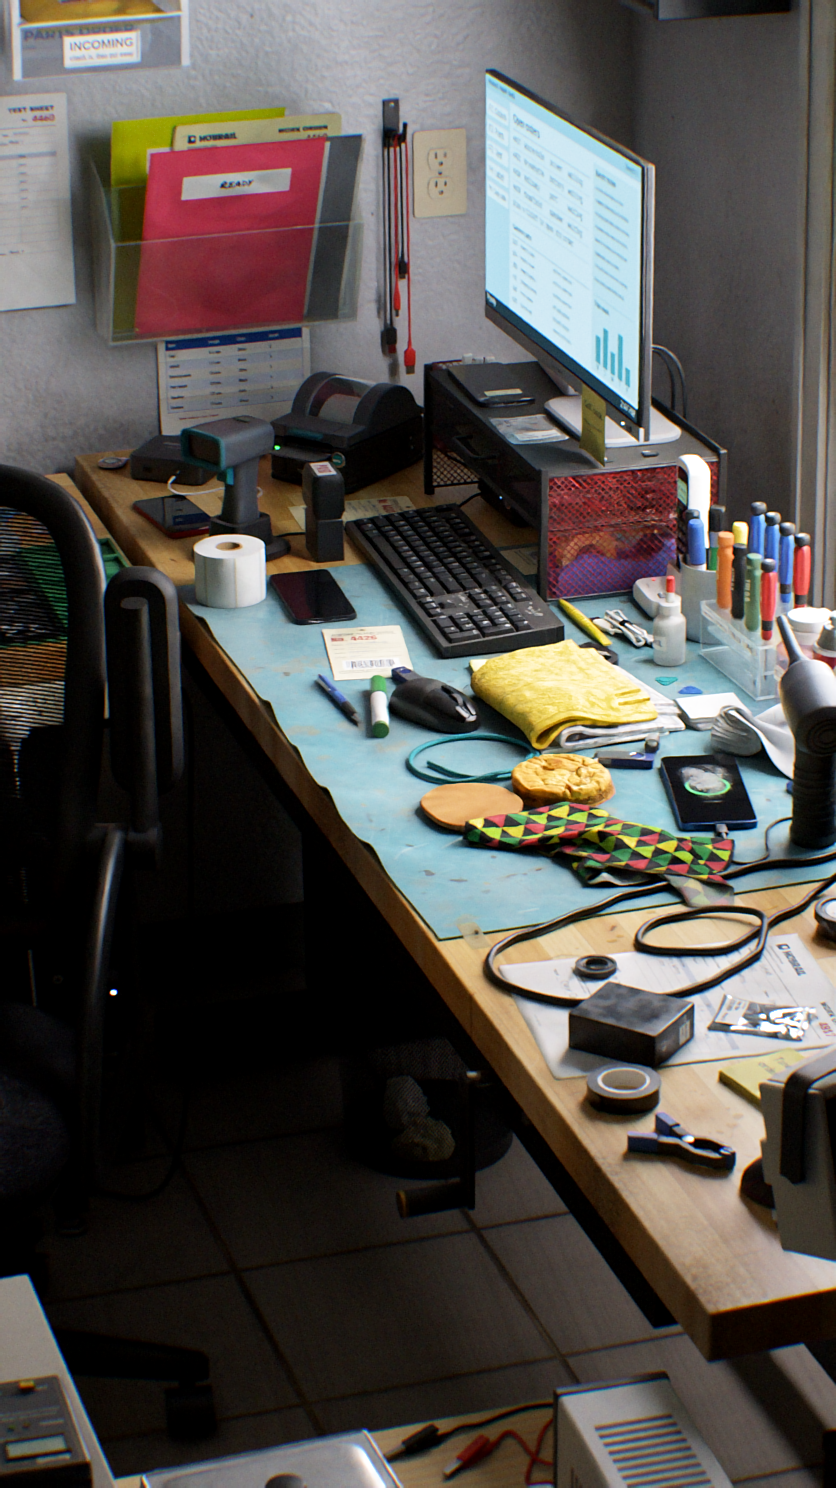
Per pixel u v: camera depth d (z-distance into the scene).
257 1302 4.007
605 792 3.379
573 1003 2.973
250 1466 2.433
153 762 3.601
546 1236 4.144
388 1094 4.230
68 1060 3.556
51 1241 4.136
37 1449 2.311
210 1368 3.874
